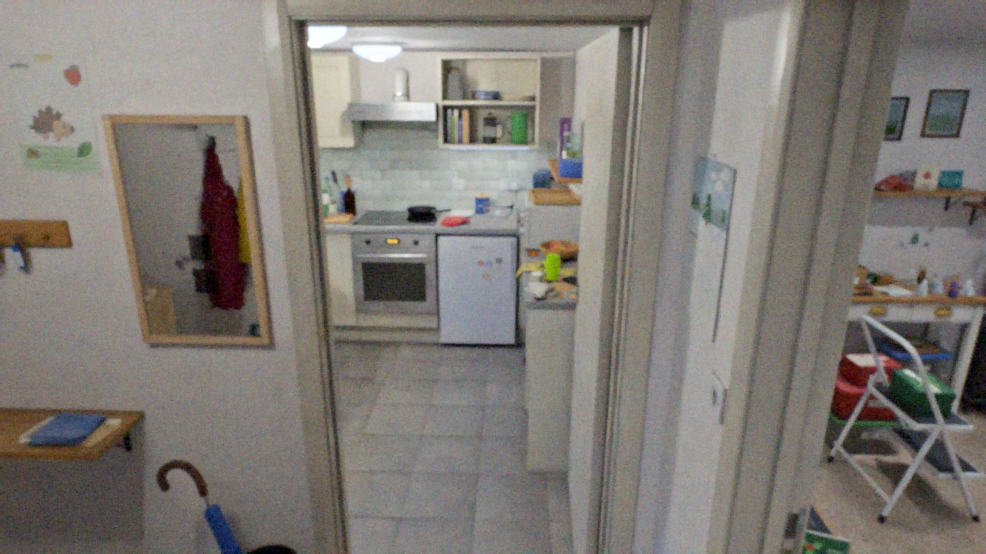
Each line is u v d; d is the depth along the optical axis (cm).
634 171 152.2
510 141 452.4
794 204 99.9
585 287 223.5
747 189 114.2
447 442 323.0
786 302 105.1
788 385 109.9
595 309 188.7
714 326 130.1
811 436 112.9
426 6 139.1
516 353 431.8
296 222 155.7
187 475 182.7
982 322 342.1
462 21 145.4
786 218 100.7
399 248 422.3
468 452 314.1
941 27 253.8
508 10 138.9
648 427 172.0
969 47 321.3
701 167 140.6
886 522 264.3
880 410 305.9
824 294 103.2
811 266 102.2
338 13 140.6
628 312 160.6
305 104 152.2
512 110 445.6
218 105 149.2
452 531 258.1
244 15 142.6
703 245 138.1
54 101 150.2
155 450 180.4
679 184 150.9
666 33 138.9
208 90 148.2
